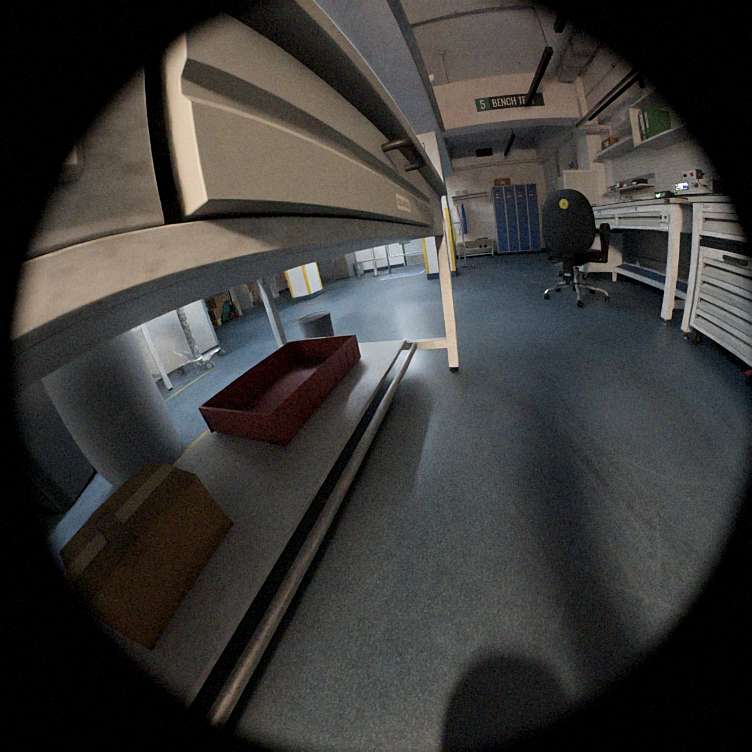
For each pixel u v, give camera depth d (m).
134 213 0.063
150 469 0.451
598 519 0.487
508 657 0.308
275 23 0.088
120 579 0.224
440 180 0.766
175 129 0.067
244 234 0.118
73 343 0.116
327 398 0.932
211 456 0.729
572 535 0.481
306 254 0.276
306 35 0.108
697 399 0.655
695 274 0.872
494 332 1.678
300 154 0.132
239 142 0.089
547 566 0.441
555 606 0.361
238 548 0.432
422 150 0.464
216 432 0.857
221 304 5.777
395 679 0.315
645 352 1.048
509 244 6.158
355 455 0.675
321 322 1.724
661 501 0.441
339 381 1.011
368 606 0.457
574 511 0.532
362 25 1.002
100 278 0.055
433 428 0.964
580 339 1.340
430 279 4.287
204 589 0.346
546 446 0.750
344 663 0.350
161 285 0.090
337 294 4.861
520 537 0.524
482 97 2.753
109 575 0.211
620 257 2.351
